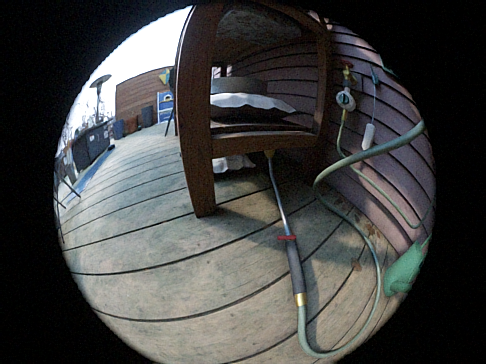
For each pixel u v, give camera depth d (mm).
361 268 215
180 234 323
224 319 162
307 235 342
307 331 120
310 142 450
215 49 525
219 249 303
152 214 363
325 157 550
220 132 310
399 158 186
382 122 210
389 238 258
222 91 367
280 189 511
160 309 145
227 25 149
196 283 224
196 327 134
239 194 474
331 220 386
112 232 261
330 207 405
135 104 1911
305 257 287
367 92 201
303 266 265
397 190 227
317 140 466
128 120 1836
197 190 323
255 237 338
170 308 156
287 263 276
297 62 404
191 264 260
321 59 233
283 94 628
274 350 91
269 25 140
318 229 358
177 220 360
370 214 373
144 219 341
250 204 437
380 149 116
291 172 629
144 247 264
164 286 197
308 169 560
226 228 356
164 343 65
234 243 320
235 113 347
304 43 272
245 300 204
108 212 321
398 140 72
